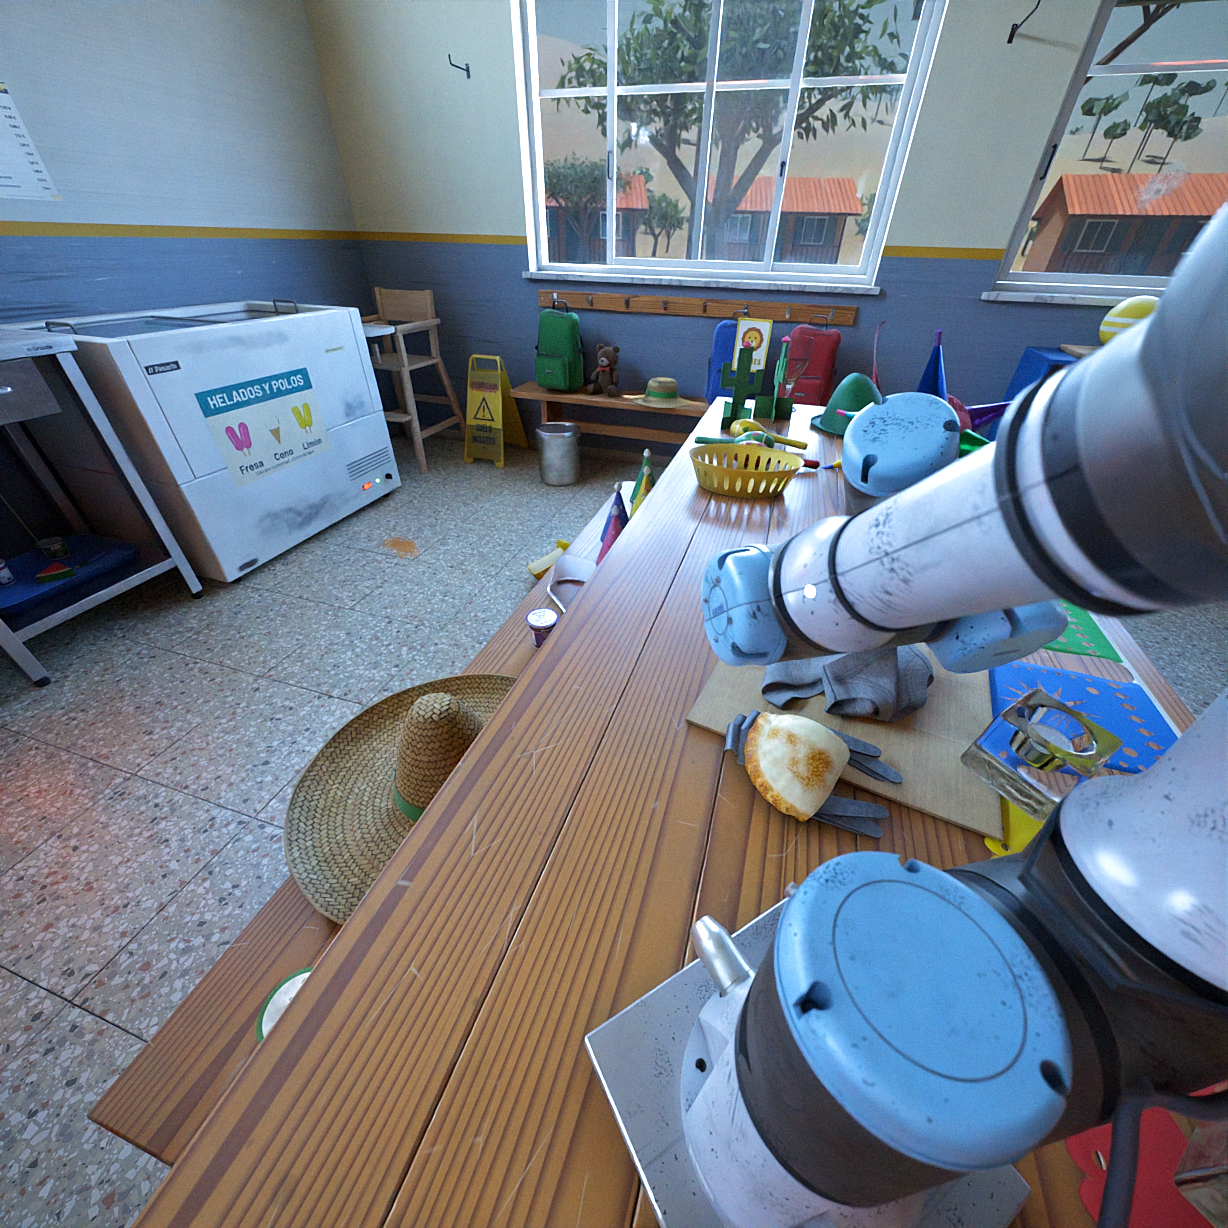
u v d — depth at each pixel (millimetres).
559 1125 301
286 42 2445
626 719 557
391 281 3122
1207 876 166
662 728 547
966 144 2104
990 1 1886
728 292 2638
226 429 1891
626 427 2982
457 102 2528
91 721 1495
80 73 1819
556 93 2531
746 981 297
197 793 1313
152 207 2087
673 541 888
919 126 2114
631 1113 295
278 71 2437
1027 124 2025
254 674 1669
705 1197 269
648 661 634
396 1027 336
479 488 2936
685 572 806
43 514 1957
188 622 1880
